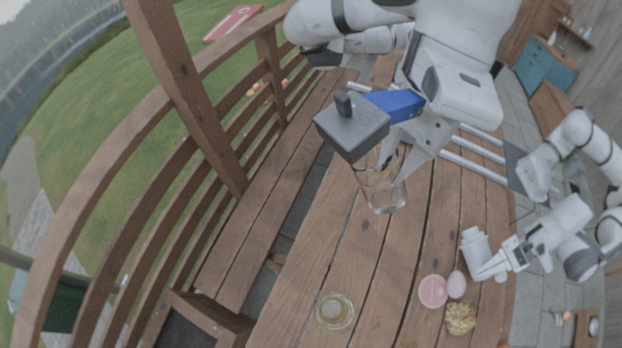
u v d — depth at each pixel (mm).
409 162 270
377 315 485
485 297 481
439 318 466
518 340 853
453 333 421
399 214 639
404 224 622
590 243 227
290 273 547
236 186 988
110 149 441
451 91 130
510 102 2268
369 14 311
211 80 2298
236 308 737
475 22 115
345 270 553
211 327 639
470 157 764
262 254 865
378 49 567
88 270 1067
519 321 930
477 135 828
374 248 585
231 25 2987
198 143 740
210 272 810
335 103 146
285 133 1223
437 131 206
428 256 566
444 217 630
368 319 480
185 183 800
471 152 778
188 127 663
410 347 430
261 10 3228
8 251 256
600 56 1005
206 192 952
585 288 903
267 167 1099
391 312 487
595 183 1203
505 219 615
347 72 1578
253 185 1042
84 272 1049
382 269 552
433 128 208
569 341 696
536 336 828
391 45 550
